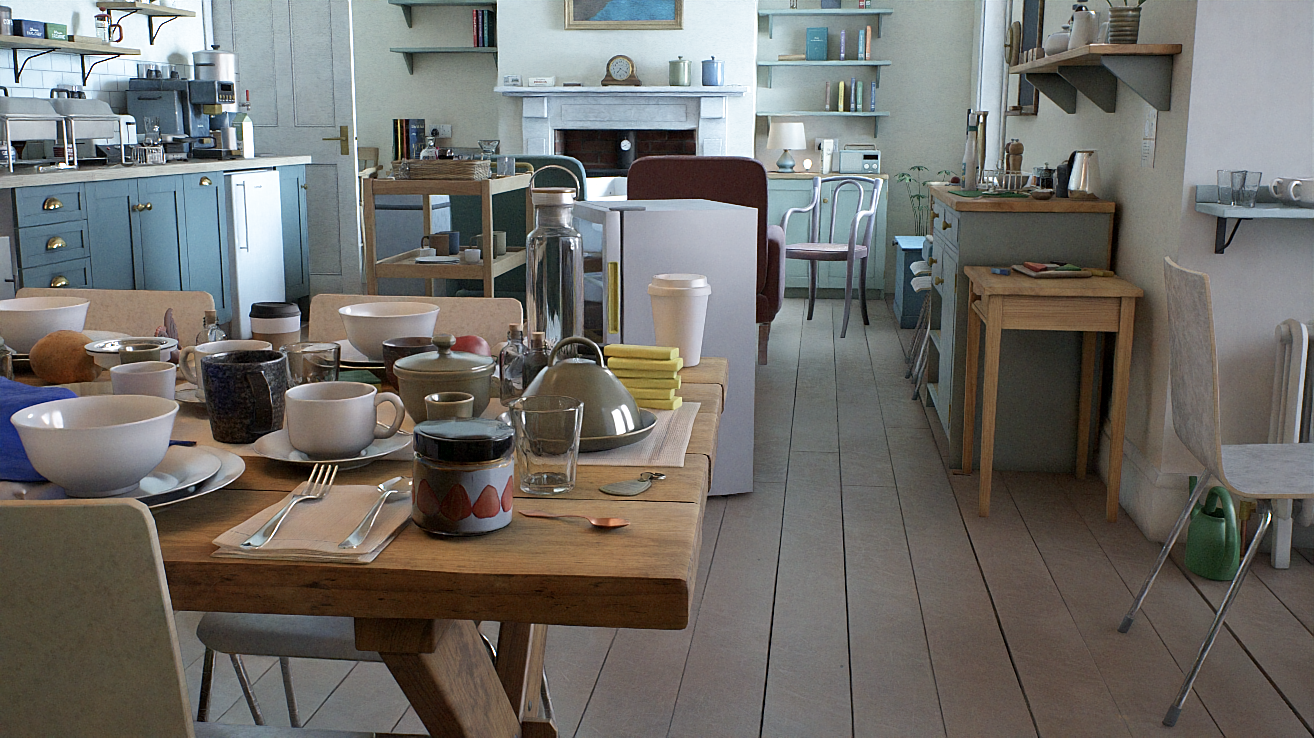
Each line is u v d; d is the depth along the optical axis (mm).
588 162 8531
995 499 3850
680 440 1425
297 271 7028
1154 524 3460
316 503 1173
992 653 2734
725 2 7879
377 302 1881
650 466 1320
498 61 8122
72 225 4888
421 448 1083
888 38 8178
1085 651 2746
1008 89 6496
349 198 7302
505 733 1456
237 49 7212
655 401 1580
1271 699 2520
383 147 8728
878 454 4367
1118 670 2652
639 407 1589
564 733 2373
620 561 1037
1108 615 2947
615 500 1208
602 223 3618
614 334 3648
